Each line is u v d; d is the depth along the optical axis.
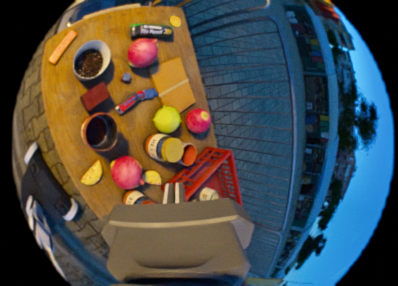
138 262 0.066
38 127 0.641
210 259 0.072
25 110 0.465
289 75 0.898
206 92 1.938
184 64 0.627
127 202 0.460
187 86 0.642
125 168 0.418
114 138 0.385
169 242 0.085
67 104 0.324
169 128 0.532
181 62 0.604
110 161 0.460
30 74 0.378
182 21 0.570
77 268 0.765
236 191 0.825
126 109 0.463
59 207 0.671
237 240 0.087
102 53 0.362
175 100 0.609
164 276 0.055
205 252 0.078
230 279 0.068
